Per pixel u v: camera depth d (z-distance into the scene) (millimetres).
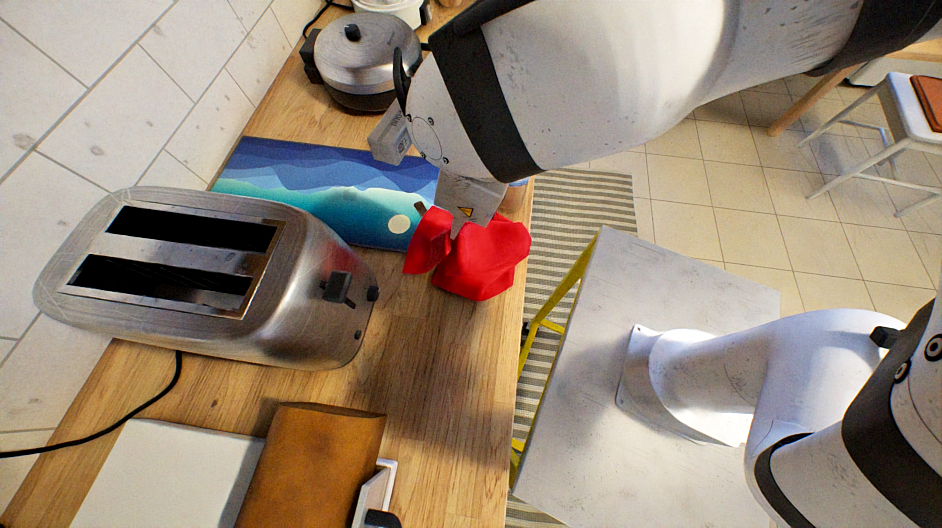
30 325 366
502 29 114
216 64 547
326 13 786
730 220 1614
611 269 527
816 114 1945
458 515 368
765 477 171
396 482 381
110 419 406
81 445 394
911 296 1451
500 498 375
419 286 486
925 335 91
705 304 503
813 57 103
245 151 591
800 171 1754
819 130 1711
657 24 88
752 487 198
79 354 414
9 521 361
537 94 115
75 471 382
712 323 490
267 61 657
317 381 428
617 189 1683
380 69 557
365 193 554
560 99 111
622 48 93
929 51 1013
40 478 379
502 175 156
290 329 289
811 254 1537
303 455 282
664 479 404
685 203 1655
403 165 581
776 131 1823
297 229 310
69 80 371
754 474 184
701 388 331
